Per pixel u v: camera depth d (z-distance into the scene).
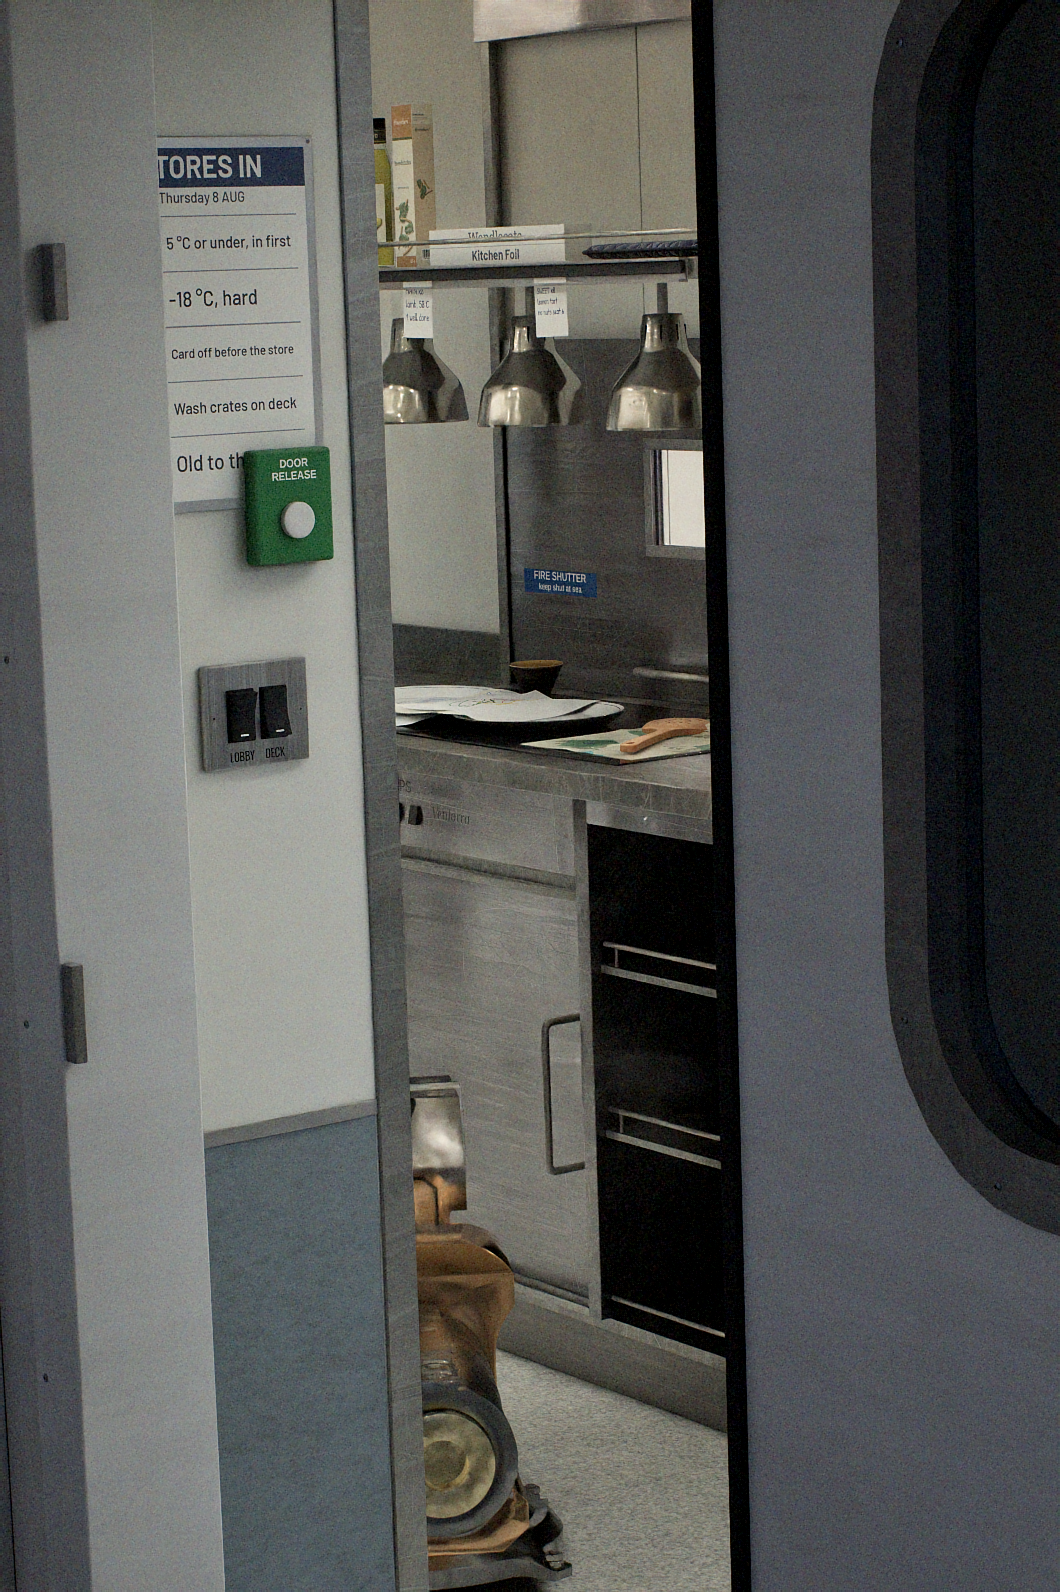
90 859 2.865
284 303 3.112
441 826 5.320
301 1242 3.223
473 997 5.365
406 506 6.364
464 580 6.247
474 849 5.258
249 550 3.112
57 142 2.784
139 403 2.851
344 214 3.141
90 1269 2.902
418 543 6.347
